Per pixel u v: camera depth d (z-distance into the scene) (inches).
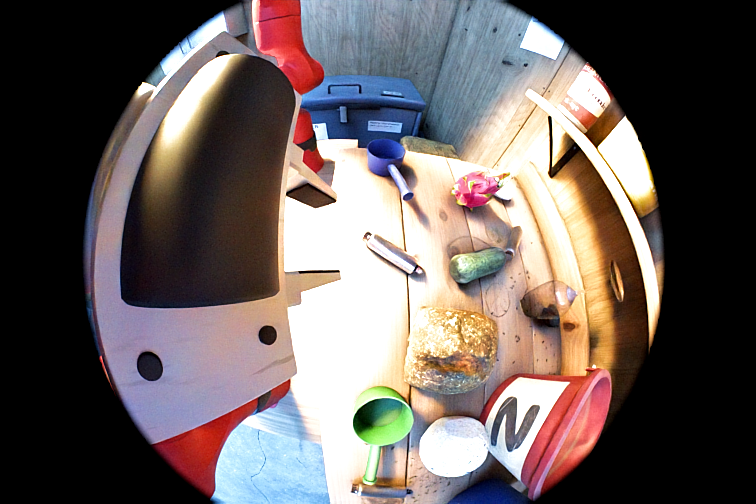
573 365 8.54
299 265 18.42
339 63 32.48
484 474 6.31
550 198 13.42
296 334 15.92
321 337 10.81
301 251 18.99
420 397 9.71
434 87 39.65
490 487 4.69
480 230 14.66
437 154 30.27
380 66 34.07
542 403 5.10
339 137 36.73
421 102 27.67
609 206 6.28
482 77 18.86
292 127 2.29
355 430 7.12
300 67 9.92
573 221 11.04
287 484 22.06
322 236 19.78
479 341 8.13
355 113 30.67
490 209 15.76
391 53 29.59
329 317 11.32
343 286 12.12
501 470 6.19
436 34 21.54
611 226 6.37
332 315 11.38
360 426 7.99
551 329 11.64
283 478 23.07
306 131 17.10
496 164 23.14
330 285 12.07
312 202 4.57
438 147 31.53
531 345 11.10
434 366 8.15
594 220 8.32
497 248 12.09
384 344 10.95
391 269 12.78
